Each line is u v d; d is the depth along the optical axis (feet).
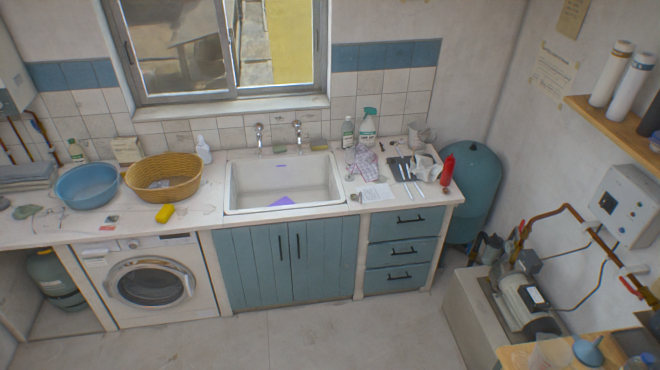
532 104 7.065
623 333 5.121
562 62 6.244
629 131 4.739
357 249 7.479
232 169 7.641
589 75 5.744
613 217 5.173
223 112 7.362
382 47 7.038
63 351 7.704
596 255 5.918
